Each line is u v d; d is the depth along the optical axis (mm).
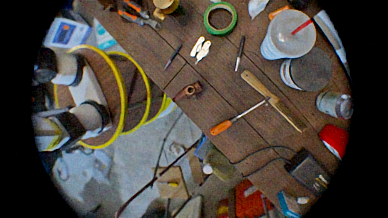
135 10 503
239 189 1383
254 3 382
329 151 402
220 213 1372
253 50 425
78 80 616
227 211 1366
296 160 409
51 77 520
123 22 524
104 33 1561
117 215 662
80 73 607
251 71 436
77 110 550
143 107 877
